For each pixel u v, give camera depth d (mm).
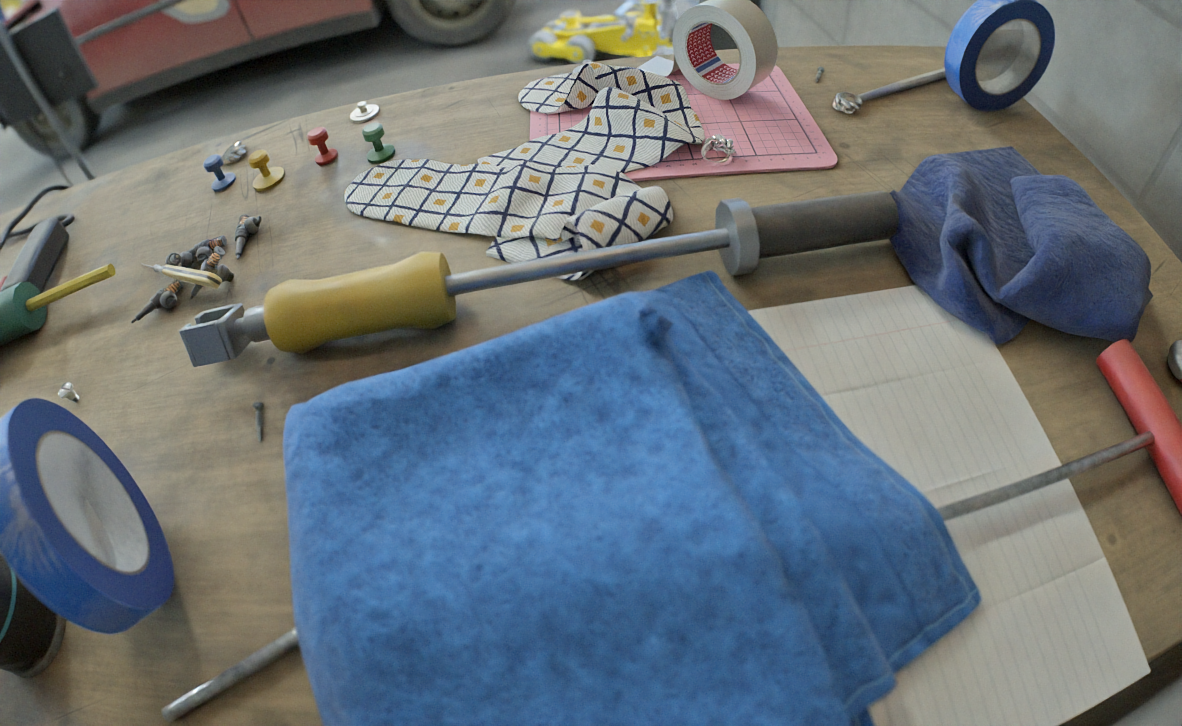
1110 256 277
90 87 1182
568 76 514
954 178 362
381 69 2550
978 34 405
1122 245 280
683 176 419
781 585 198
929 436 275
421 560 215
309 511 229
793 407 284
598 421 261
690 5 2772
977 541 237
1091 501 239
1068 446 261
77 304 392
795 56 541
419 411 264
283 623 236
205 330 308
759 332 317
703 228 384
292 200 444
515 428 262
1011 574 224
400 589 206
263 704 211
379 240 400
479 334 339
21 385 339
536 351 277
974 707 190
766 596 196
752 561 202
